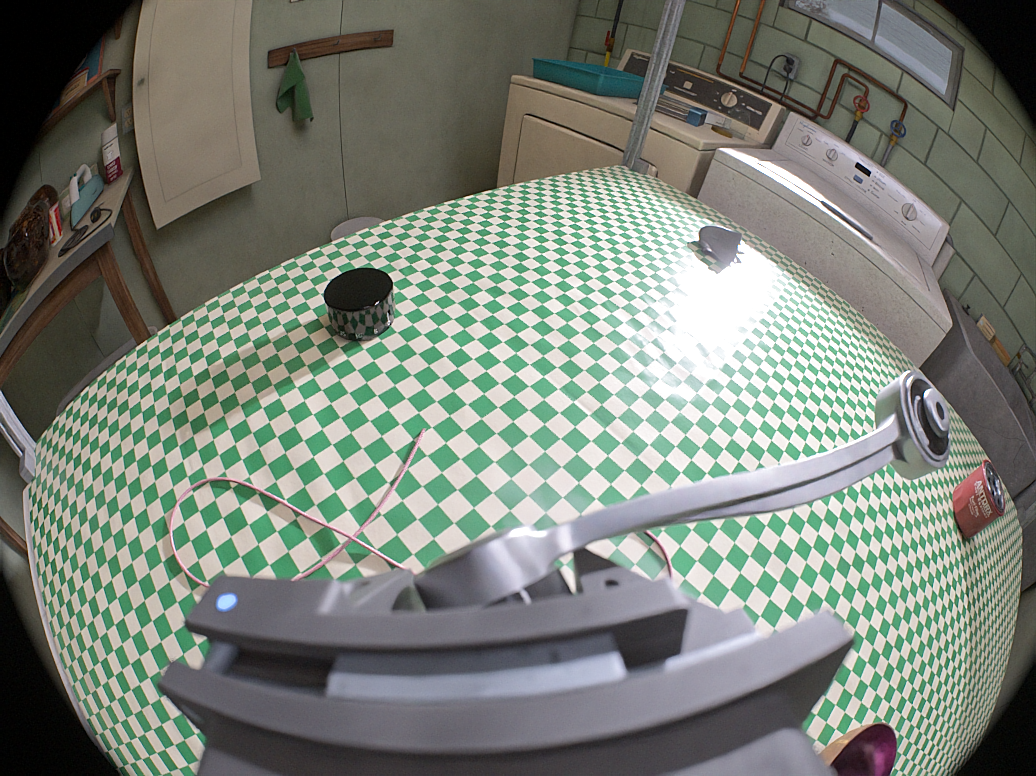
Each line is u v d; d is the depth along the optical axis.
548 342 0.411
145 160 0.576
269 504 0.257
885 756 0.124
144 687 0.123
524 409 0.354
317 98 1.009
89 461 0.216
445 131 1.516
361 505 0.275
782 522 0.317
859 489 0.353
